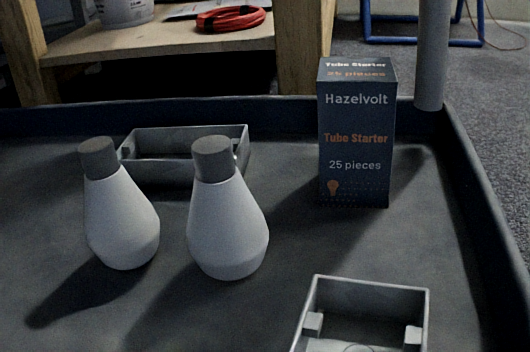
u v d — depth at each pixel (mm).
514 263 233
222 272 283
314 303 258
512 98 891
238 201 269
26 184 447
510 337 219
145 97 1044
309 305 241
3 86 1077
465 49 1226
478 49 1225
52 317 281
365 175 348
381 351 240
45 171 469
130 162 402
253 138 494
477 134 756
